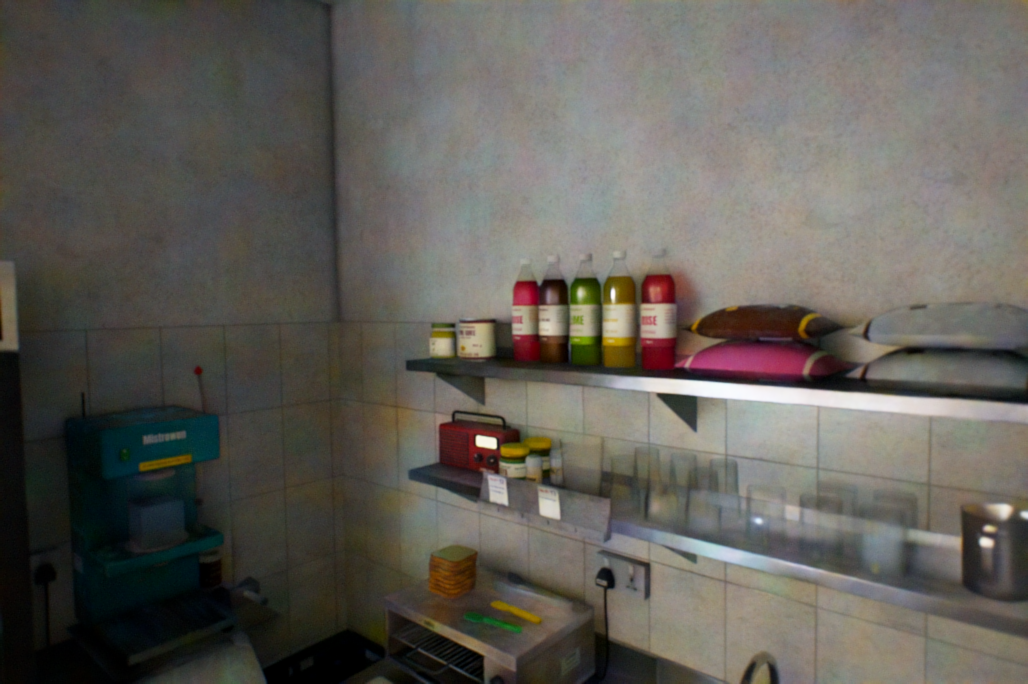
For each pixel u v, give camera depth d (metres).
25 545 1.238
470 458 1.838
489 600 1.728
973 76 1.156
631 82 1.608
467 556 1.774
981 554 0.981
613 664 1.704
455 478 1.765
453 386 1.884
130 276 1.933
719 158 1.470
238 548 2.203
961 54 1.166
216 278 2.129
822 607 1.365
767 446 1.425
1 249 1.698
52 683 1.559
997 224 1.144
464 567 1.766
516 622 1.606
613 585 1.665
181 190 2.038
